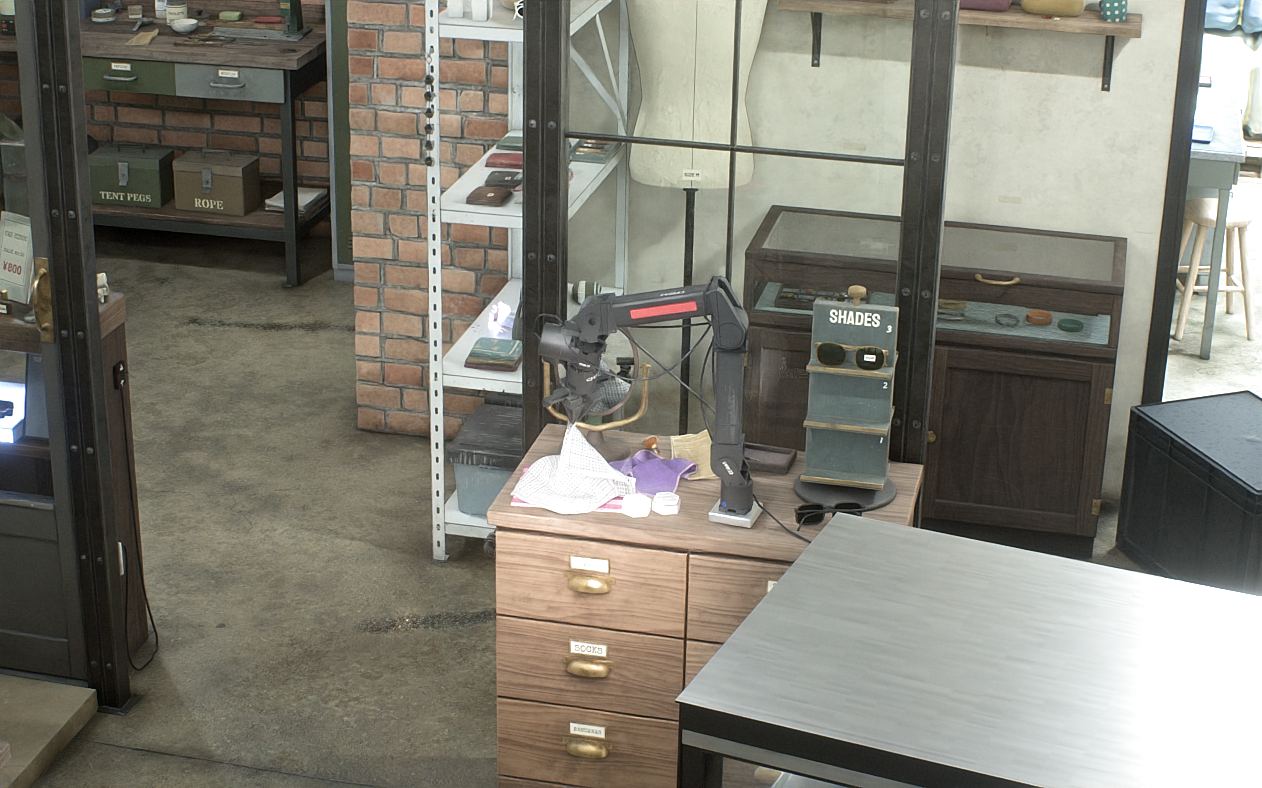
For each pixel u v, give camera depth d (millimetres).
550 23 4276
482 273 6442
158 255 8214
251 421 6777
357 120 6339
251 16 8125
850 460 4264
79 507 4966
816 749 2555
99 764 4939
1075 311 5708
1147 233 6050
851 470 4272
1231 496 5530
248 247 8314
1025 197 6093
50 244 4719
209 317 7612
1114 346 5719
